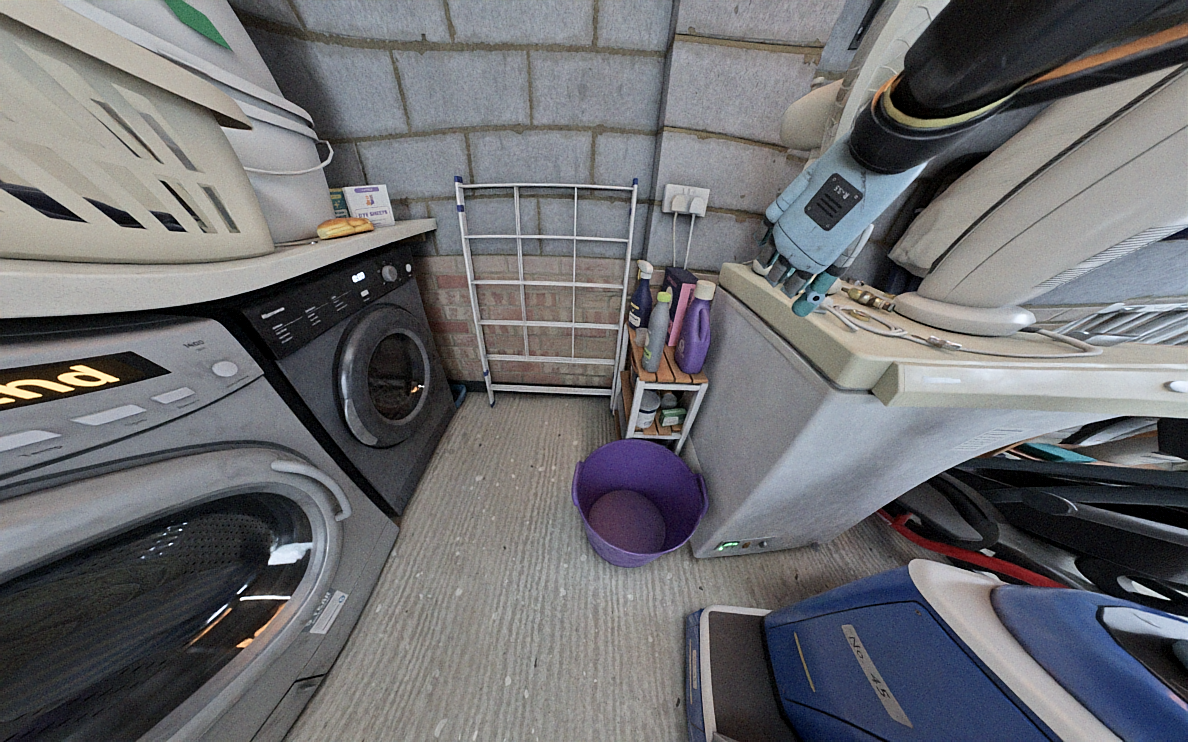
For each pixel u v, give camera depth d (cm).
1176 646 21.6
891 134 13.8
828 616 36.2
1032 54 11.1
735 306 65.5
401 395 98.2
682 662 58.8
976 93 11.8
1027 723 21.7
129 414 28.4
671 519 88.4
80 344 26.8
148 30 42.8
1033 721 21.6
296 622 42.2
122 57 30.2
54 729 38.8
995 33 11.1
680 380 76.7
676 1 55.6
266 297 42.4
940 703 25.0
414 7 59.8
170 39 43.6
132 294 28.0
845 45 62.5
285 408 45.5
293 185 56.5
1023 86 12.4
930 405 31.8
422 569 75.2
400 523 86.6
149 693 35.7
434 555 79.4
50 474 26.6
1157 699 20.1
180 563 48.9
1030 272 35.8
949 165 75.8
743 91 62.5
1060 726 20.9
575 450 120.1
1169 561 60.0
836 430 40.4
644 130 77.9
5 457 25.1
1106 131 32.9
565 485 105.4
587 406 144.2
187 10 43.9
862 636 30.9
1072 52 11.3
